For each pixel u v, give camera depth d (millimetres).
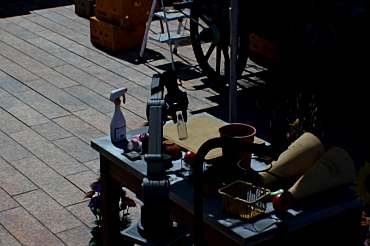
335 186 3549
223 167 3585
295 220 3372
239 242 3272
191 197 3568
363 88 6300
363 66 6512
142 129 4300
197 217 3030
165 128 4255
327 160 3564
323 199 3544
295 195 3466
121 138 4150
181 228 3241
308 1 8804
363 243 4018
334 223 3576
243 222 3357
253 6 8088
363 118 6585
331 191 3569
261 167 3853
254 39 8708
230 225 3334
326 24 8622
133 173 3874
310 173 3526
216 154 3943
